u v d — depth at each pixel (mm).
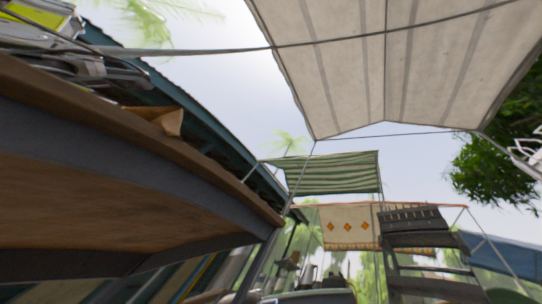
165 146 375
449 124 2745
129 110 379
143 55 855
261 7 1669
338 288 1639
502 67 2002
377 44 2260
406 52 2220
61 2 611
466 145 5420
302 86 2217
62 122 322
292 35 1846
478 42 1905
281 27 1779
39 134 311
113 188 466
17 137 302
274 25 1763
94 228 588
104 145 345
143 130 351
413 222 1258
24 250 611
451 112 2539
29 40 500
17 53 476
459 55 2012
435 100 2474
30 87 292
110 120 328
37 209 495
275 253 15572
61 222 545
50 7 578
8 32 494
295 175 3909
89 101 316
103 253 698
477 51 1941
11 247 598
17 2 559
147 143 368
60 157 320
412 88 2500
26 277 619
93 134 338
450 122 2711
